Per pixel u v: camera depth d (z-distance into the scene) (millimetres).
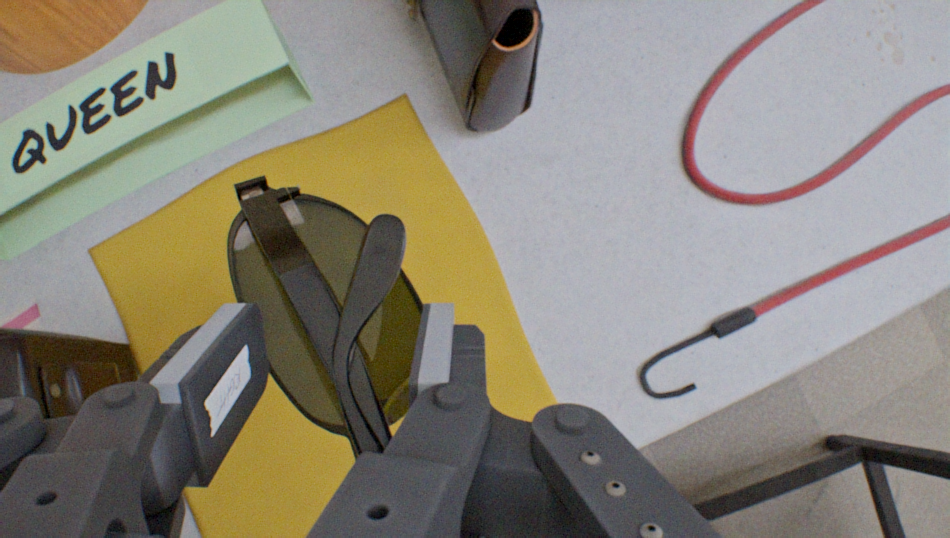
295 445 411
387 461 75
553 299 424
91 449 84
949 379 1127
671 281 424
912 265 423
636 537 70
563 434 88
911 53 448
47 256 435
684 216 431
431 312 130
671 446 1120
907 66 447
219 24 393
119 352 397
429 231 432
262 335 140
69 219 438
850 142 438
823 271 419
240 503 406
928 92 438
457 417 92
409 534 64
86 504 66
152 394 98
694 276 425
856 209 430
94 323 427
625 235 430
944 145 436
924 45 449
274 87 451
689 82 447
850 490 1100
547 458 85
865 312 419
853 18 453
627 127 442
